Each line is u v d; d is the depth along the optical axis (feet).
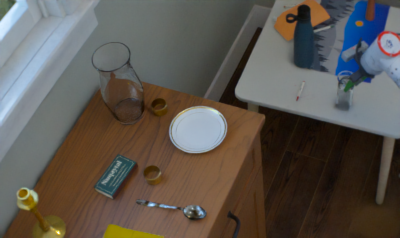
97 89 5.759
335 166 8.085
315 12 7.409
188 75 7.800
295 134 8.493
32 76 4.533
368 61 5.548
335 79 6.894
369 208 7.616
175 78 7.436
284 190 7.962
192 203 4.779
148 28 6.408
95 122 5.411
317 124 8.550
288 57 7.190
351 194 7.787
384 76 6.832
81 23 4.927
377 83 6.782
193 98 5.440
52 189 5.020
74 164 5.153
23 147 4.867
